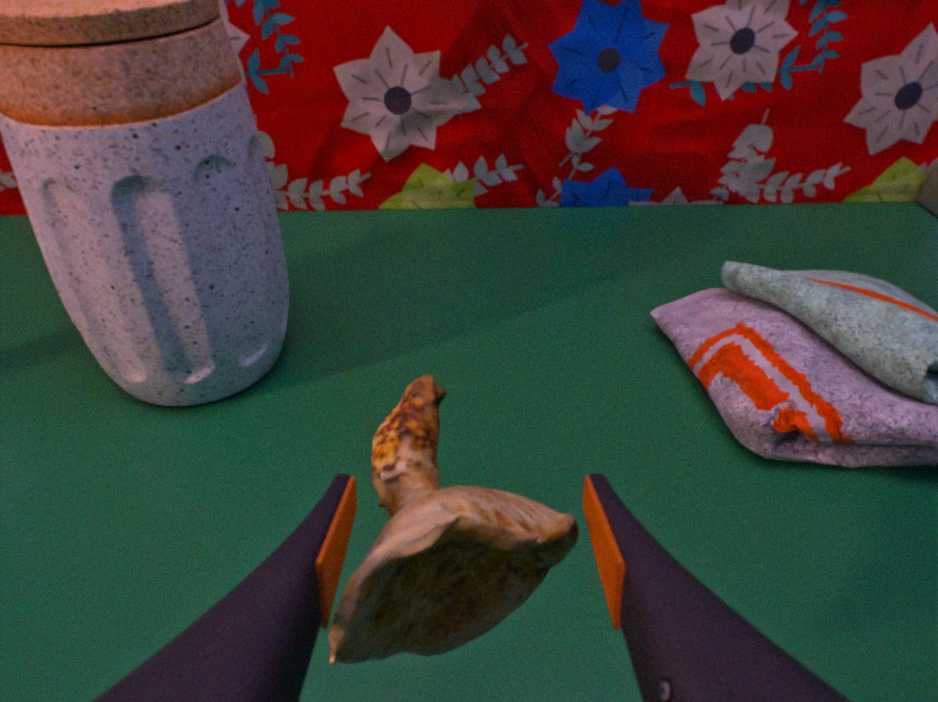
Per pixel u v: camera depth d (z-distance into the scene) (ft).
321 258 1.651
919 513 1.025
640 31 1.625
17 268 1.603
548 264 1.633
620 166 1.832
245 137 1.034
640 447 1.135
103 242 0.964
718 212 1.873
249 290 1.122
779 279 1.226
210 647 0.307
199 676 0.289
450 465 1.099
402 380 1.274
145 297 1.023
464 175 1.826
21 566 0.941
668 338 1.388
